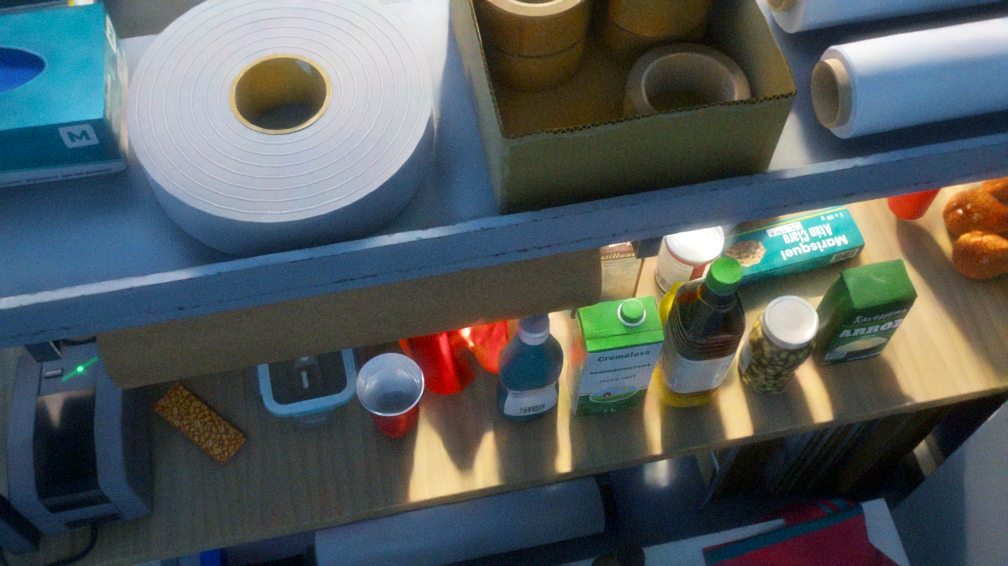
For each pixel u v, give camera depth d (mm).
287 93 965
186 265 892
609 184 918
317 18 948
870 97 912
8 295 874
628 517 2078
